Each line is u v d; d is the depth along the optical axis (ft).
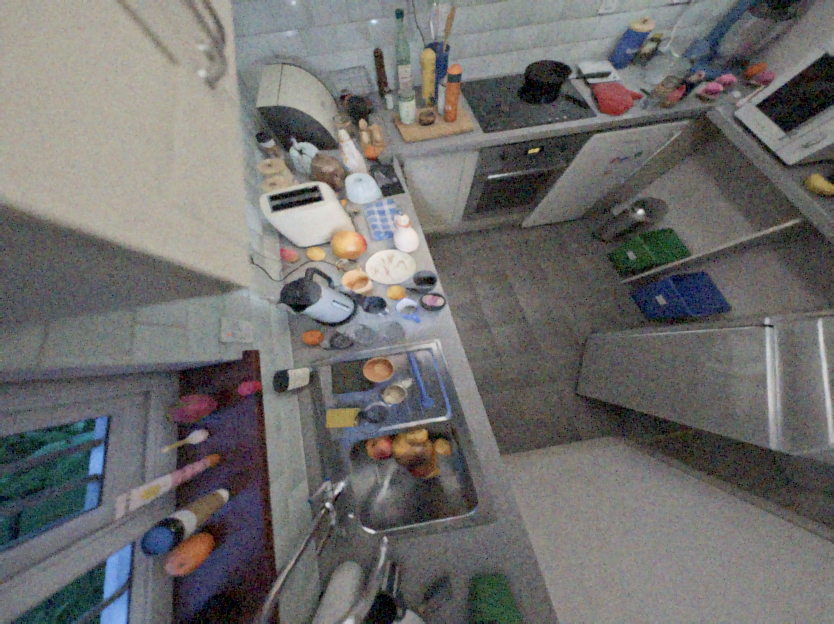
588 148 3.644
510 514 1.887
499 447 4.612
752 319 2.534
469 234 6.136
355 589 1.641
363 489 2.106
